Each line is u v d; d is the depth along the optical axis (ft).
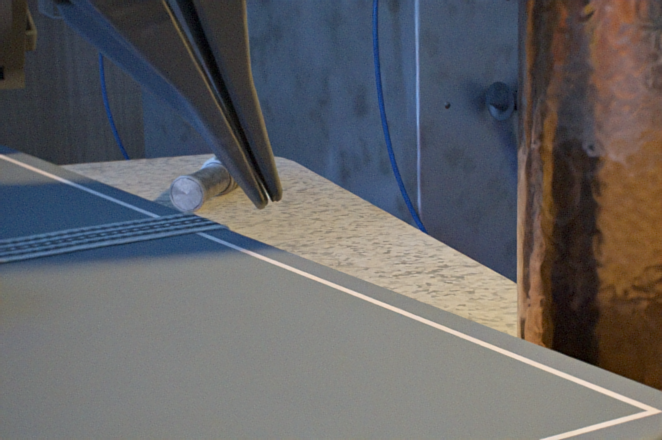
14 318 0.813
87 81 10.088
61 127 10.092
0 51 1.776
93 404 0.682
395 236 2.184
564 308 1.079
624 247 1.040
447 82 4.687
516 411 0.665
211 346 0.761
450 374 0.714
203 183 2.360
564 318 1.081
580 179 1.048
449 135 4.730
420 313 0.811
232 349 0.756
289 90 5.066
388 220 2.283
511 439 0.633
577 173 1.049
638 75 1.009
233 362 0.736
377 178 4.820
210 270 0.903
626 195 1.031
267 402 0.681
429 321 0.797
